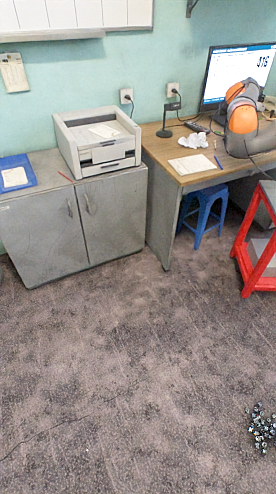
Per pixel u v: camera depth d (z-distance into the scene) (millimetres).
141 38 1360
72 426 1194
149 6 1270
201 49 1538
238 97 1274
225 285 1752
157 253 1827
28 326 1512
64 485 1059
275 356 1440
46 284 1712
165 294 1689
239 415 1244
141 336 1493
